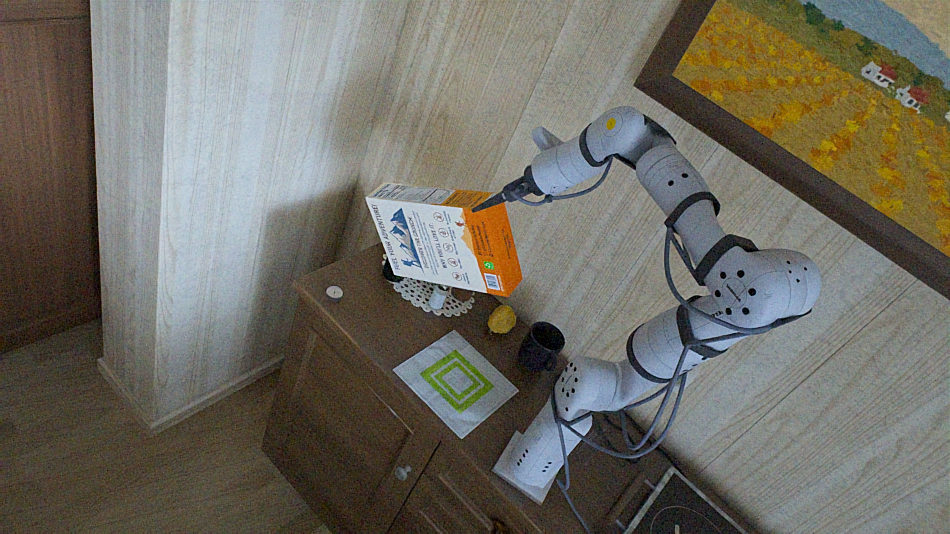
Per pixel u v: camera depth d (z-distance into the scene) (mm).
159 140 1290
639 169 908
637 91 1269
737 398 1359
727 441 1410
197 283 1656
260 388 2209
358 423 1565
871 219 1063
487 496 1326
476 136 1563
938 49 936
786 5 1040
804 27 1035
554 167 1028
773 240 1201
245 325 1964
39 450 1817
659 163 882
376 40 1552
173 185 1375
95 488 1796
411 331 1487
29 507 1705
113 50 1284
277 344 2198
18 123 1438
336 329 1434
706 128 1179
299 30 1352
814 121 1072
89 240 1805
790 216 1167
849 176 1067
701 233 806
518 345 1575
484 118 1529
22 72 1372
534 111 1435
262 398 2183
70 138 1557
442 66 1555
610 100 1311
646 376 964
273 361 2238
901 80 978
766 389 1311
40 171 1555
